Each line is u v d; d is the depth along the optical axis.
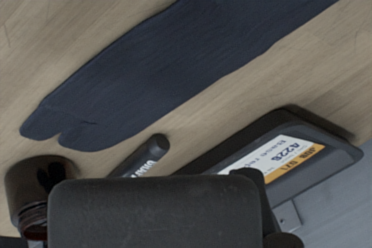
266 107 0.443
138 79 0.355
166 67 0.348
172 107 0.395
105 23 0.306
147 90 0.369
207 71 0.364
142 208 0.062
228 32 0.335
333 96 0.460
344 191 0.595
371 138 0.585
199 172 0.472
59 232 0.062
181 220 0.062
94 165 0.445
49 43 0.306
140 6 0.302
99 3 0.291
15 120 0.360
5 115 0.352
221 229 0.061
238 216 0.062
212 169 0.457
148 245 0.061
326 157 0.549
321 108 0.473
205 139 0.461
